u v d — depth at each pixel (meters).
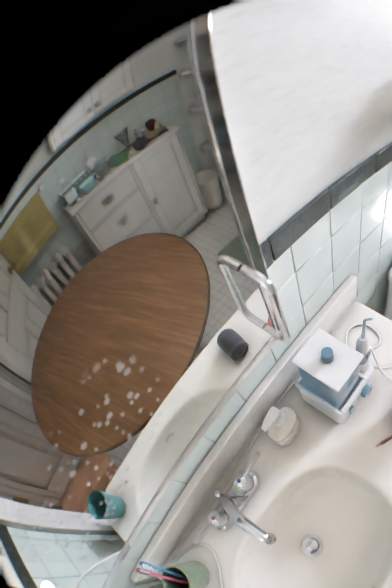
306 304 0.680
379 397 0.787
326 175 0.464
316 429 0.755
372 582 0.693
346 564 0.768
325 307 0.751
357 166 0.513
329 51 0.258
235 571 0.641
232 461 0.718
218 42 0.146
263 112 0.274
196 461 0.602
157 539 0.555
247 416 0.668
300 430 0.753
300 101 0.302
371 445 0.747
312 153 0.398
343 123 0.401
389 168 0.618
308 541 0.779
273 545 0.770
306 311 0.699
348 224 0.626
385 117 0.475
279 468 0.720
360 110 0.407
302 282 0.609
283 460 0.727
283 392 0.782
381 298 1.185
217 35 0.135
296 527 0.798
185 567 0.551
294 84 0.271
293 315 0.655
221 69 0.182
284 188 0.403
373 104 0.419
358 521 0.805
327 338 0.596
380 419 0.769
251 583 0.692
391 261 1.032
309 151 0.390
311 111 0.331
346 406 0.671
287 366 0.718
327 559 0.778
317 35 0.220
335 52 0.266
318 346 0.590
